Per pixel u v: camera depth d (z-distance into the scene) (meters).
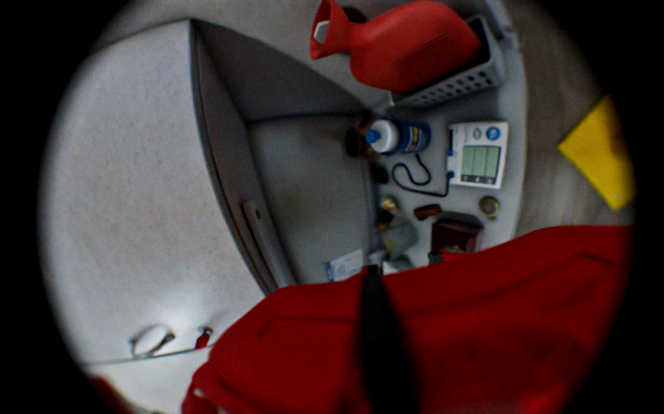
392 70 0.165
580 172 0.236
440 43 0.100
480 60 0.116
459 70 0.144
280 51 0.158
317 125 0.486
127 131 0.064
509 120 0.157
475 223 0.288
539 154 0.407
